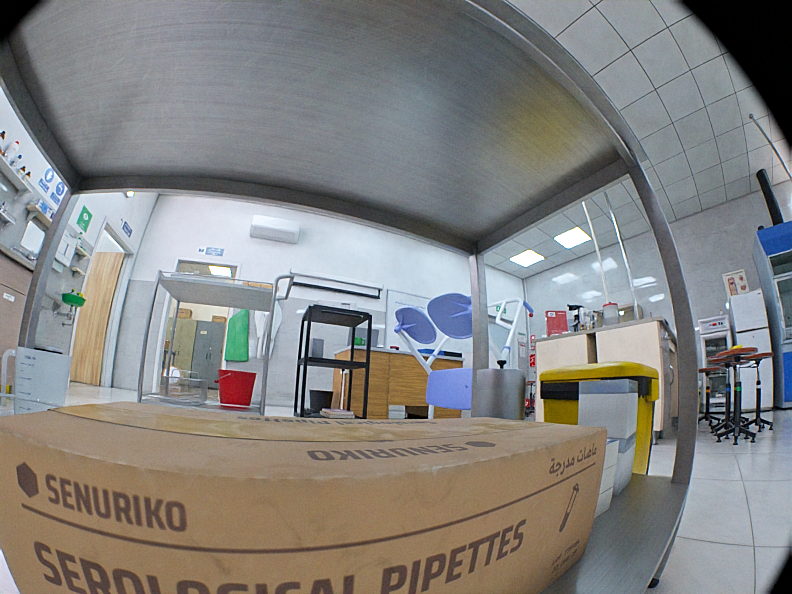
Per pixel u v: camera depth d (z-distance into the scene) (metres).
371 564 0.078
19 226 0.884
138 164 0.417
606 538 0.157
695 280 2.115
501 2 0.120
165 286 1.291
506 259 5.290
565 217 3.455
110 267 2.947
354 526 0.078
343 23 0.194
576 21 0.606
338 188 0.589
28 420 0.052
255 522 0.067
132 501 0.054
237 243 3.850
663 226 0.248
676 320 0.245
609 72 0.928
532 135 0.346
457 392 1.672
